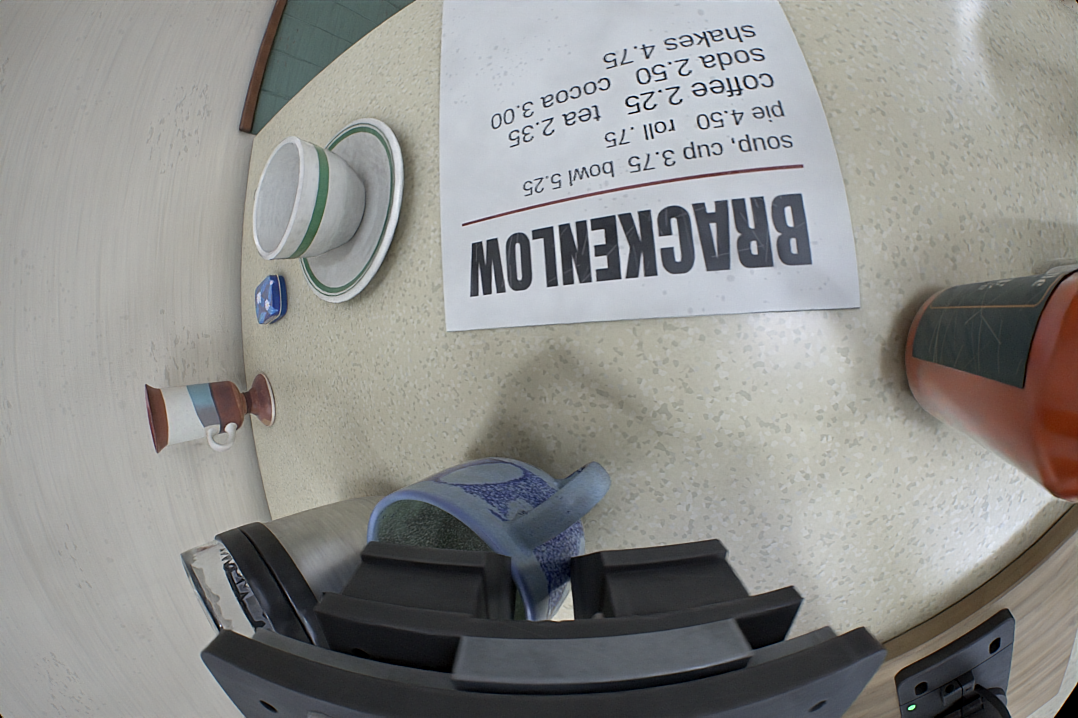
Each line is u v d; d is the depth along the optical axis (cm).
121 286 28.2
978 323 5.7
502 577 8.9
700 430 15.8
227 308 41.7
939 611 8.5
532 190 19.0
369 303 26.7
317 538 17.8
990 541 7.4
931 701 5.6
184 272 35.8
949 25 6.1
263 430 41.0
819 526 12.9
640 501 17.4
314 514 19.9
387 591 5.6
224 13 31.1
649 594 5.5
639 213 16.3
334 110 29.1
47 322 19.3
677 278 15.7
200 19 28.2
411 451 25.5
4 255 12.9
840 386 12.5
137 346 30.4
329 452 31.7
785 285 13.4
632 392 17.4
